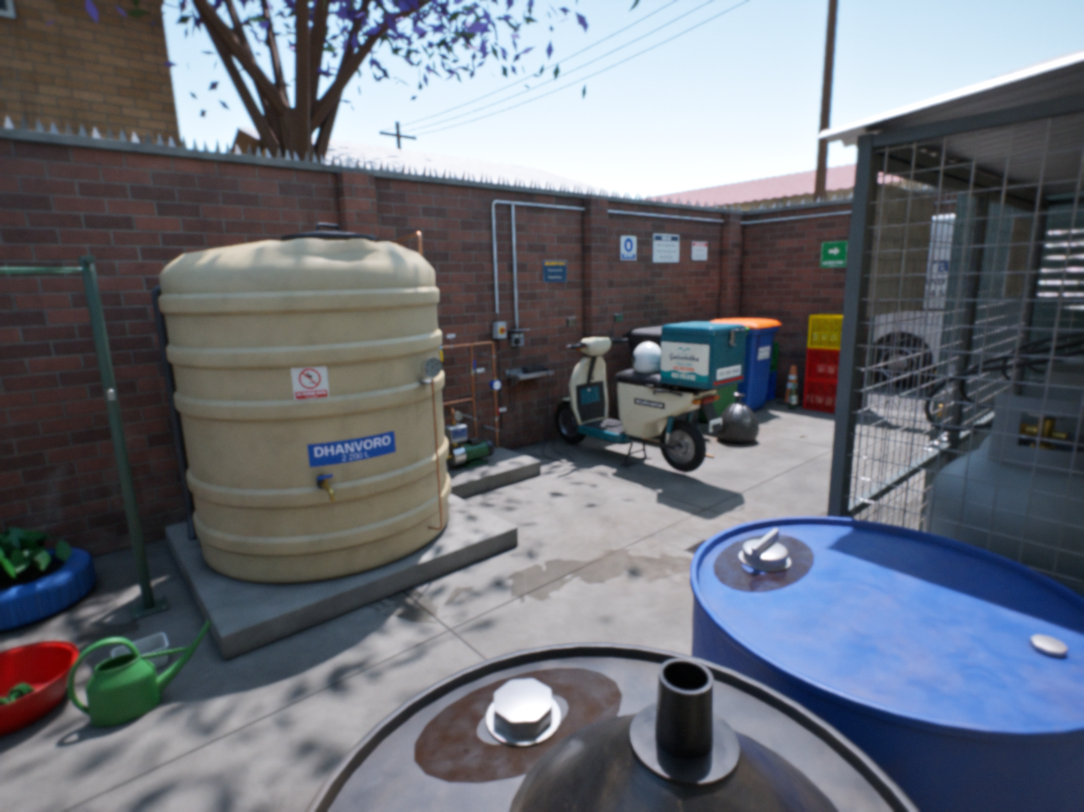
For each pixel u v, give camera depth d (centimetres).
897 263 142.0
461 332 479.6
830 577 96.4
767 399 711.5
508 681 73.2
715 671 72.9
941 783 65.0
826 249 660.4
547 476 456.0
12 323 299.5
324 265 253.4
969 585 92.9
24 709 201.5
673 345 411.7
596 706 68.5
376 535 283.2
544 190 512.8
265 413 255.7
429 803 56.3
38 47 490.5
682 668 46.0
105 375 254.5
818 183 968.4
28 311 302.9
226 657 238.4
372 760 61.7
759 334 621.3
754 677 77.2
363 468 275.9
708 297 704.7
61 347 313.6
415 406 295.2
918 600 89.0
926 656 76.0
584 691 71.0
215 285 247.6
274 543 268.6
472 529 332.4
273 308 247.2
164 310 266.0
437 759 61.4
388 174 417.4
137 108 539.4
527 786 52.8
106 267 321.5
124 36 526.2
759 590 93.0
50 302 308.1
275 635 250.5
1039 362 122.6
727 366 403.7
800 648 78.3
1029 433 121.3
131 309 331.5
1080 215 244.4
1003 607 86.6
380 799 56.9
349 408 265.9
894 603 88.4
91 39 511.8
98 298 249.7
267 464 262.5
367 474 277.5
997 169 173.5
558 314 547.6
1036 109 97.1
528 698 66.5
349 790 58.1
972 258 178.8
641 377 447.8
